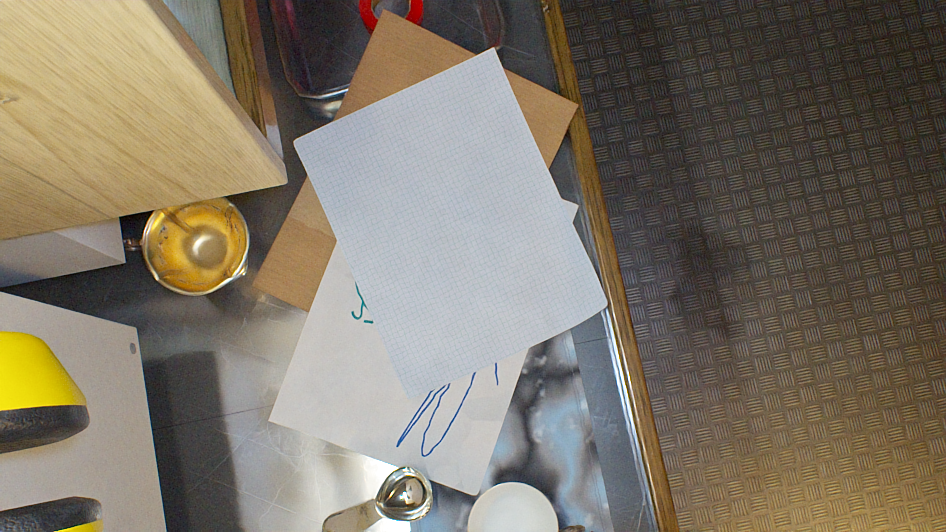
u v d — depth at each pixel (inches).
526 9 37.33
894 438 69.79
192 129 19.06
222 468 34.63
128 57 15.29
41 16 13.45
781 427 69.90
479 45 37.05
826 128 73.36
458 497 34.46
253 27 23.59
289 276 35.54
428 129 35.81
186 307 35.52
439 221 35.78
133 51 15.11
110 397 27.19
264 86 23.47
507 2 37.37
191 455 34.70
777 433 69.83
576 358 35.23
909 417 70.02
